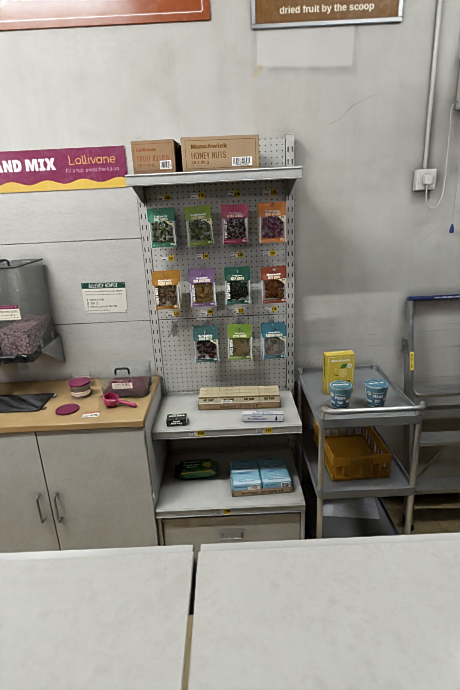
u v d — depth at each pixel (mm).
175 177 1626
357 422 1703
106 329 2130
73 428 1753
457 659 157
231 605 182
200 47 1805
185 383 2226
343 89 1860
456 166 1963
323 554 206
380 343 2228
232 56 1817
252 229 1986
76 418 1787
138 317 2112
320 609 178
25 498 1868
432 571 194
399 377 2289
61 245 2000
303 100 1872
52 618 180
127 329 2131
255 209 1959
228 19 1775
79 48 1802
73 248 2005
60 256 2016
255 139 1645
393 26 1789
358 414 1770
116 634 172
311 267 2100
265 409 2046
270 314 2122
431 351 2245
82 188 1918
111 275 2046
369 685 150
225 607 181
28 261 1883
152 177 1625
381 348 2237
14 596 191
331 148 1933
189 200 1943
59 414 1821
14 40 1790
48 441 1781
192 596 218
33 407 1881
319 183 1979
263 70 1834
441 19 1783
